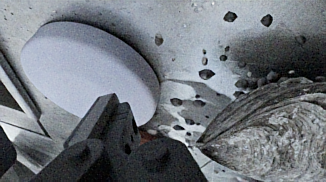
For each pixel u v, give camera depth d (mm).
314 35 83
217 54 104
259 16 83
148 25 101
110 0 96
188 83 127
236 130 90
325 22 79
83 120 67
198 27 95
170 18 95
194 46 104
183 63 115
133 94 118
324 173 96
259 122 87
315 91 83
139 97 120
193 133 174
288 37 87
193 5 87
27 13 117
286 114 85
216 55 105
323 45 86
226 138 94
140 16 98
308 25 81
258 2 79
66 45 103
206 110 144
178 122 168
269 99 91
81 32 105
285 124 86
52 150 371
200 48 104
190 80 125
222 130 97
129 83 113
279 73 103
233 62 105
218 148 99
